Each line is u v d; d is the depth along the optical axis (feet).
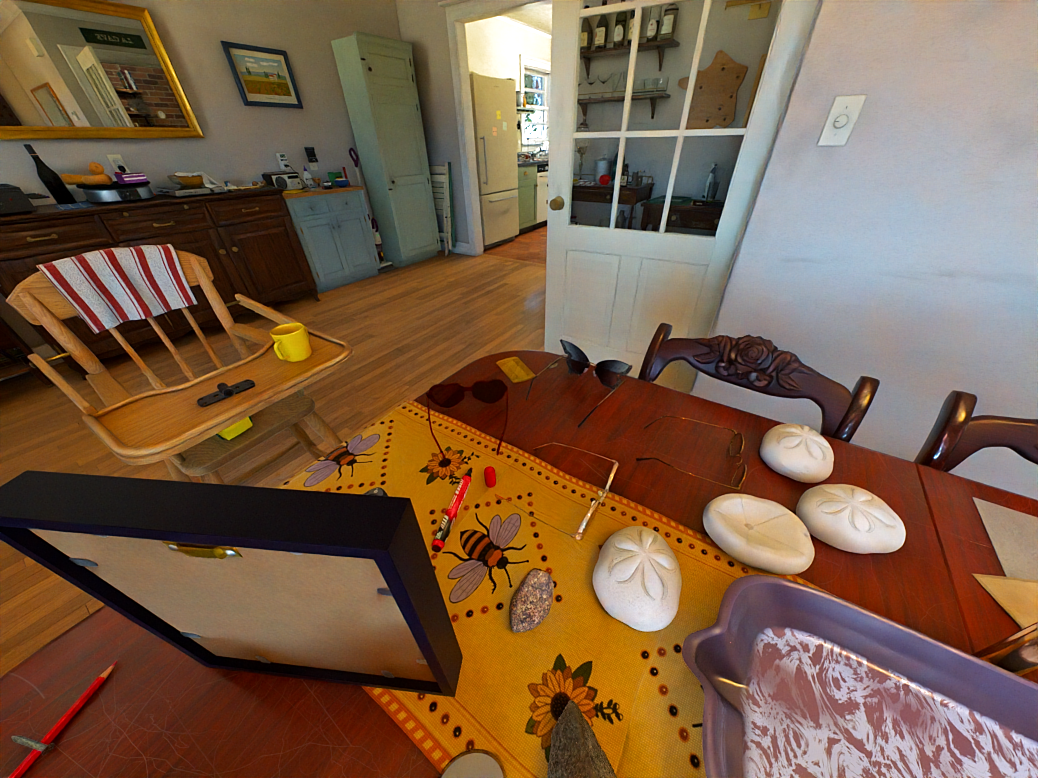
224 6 8.153
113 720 1.025
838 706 0.999
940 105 2.887
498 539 1.466
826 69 3.120
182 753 0.967
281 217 9.003
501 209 14.759
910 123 3.014
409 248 13.001
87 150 7.229
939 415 1.888
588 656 1.130
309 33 9.581
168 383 7.021
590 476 1.735
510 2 9.364
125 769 0.944
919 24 2.756
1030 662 0.947
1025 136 2.743
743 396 4.972
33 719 1.030
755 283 4.218
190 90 8.131
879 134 3.137
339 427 5.852
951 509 1.551
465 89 11.405
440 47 11.013
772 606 1.161
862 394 1.912
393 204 11.896
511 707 1.031
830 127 3.264
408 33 11.356
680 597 1.270
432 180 13.250
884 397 4.072
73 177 6.742
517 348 7.962
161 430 2.062
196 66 8.090
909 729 0.958
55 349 6.694
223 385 2.330
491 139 13.067
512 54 15.649
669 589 1.175
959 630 1.175
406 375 7.119
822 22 3.007
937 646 1.001
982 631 1.172
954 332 3.493
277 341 2.534
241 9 8.391
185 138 8.304
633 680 1.078
